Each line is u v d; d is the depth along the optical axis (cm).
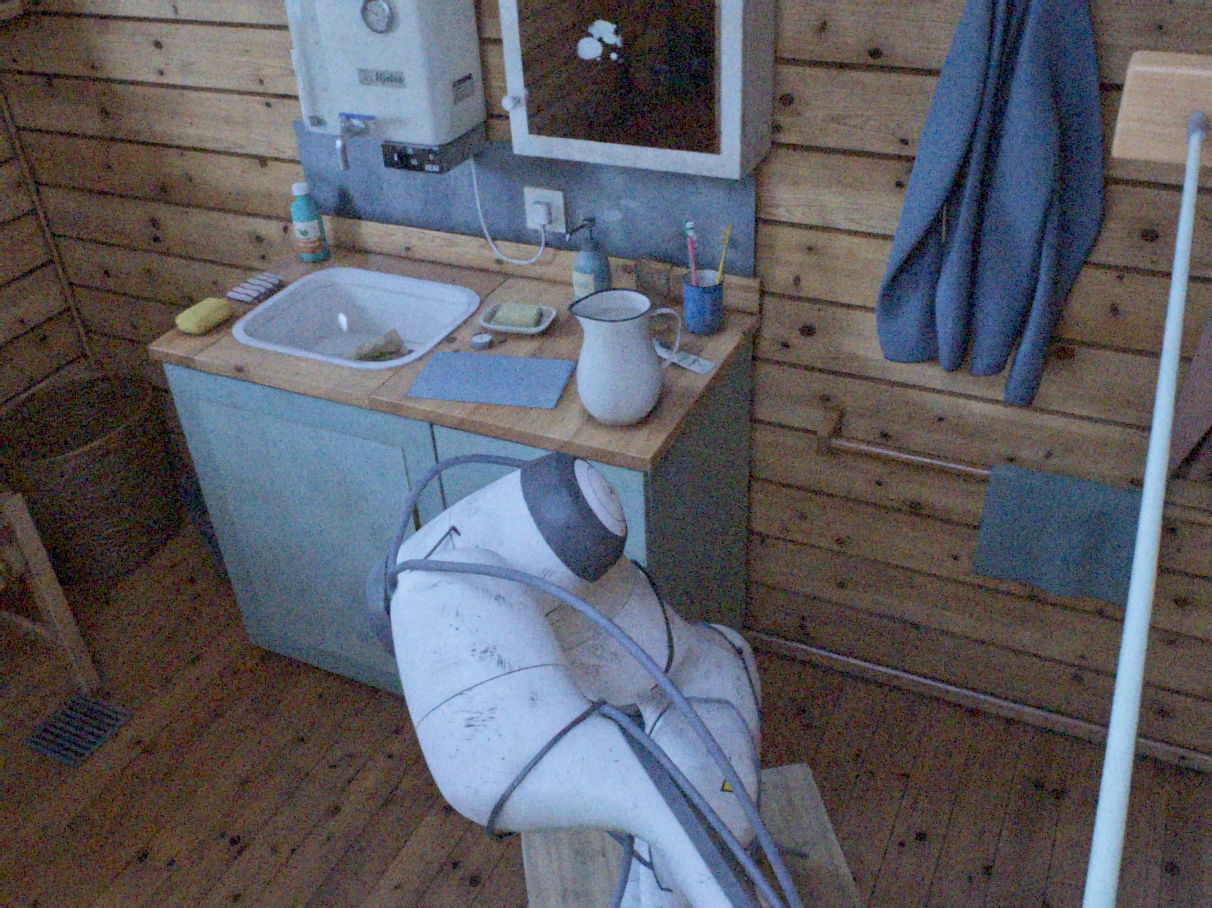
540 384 188.7
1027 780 220.3
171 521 301.1
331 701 248.5
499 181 216.3
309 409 200.1
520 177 213.7
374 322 232.2
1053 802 215.6
